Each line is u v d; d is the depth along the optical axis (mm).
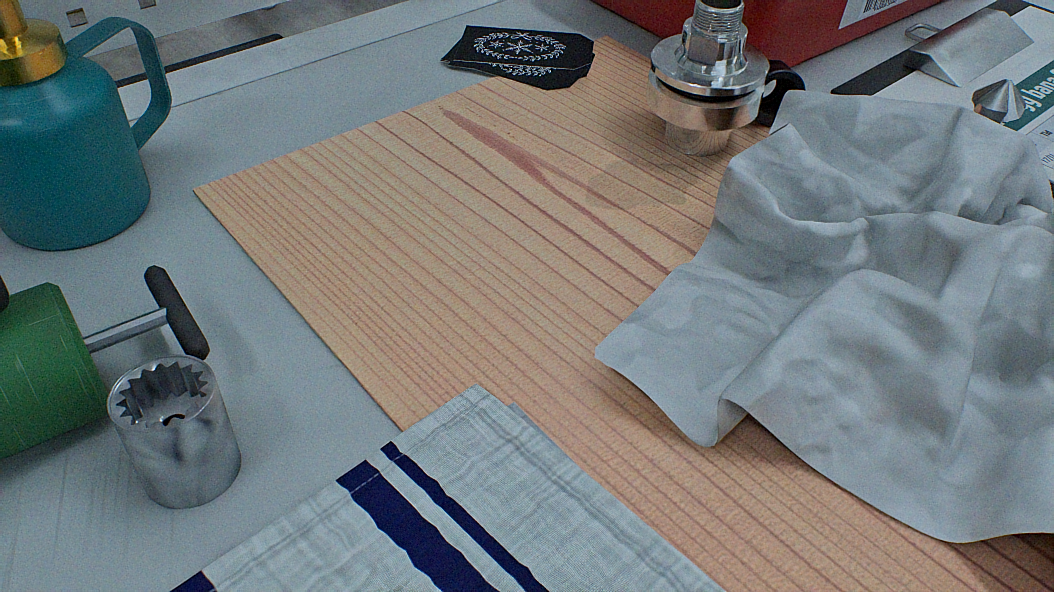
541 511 313
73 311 391
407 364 368
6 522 312
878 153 426
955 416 316
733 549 307
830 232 389
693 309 381
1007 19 599
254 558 299
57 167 392
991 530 296
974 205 388
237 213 443
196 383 312
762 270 412
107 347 376
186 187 462
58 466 330
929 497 320
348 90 540
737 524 314
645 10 593
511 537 305
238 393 358
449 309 394
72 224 412
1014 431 322
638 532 307
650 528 309
